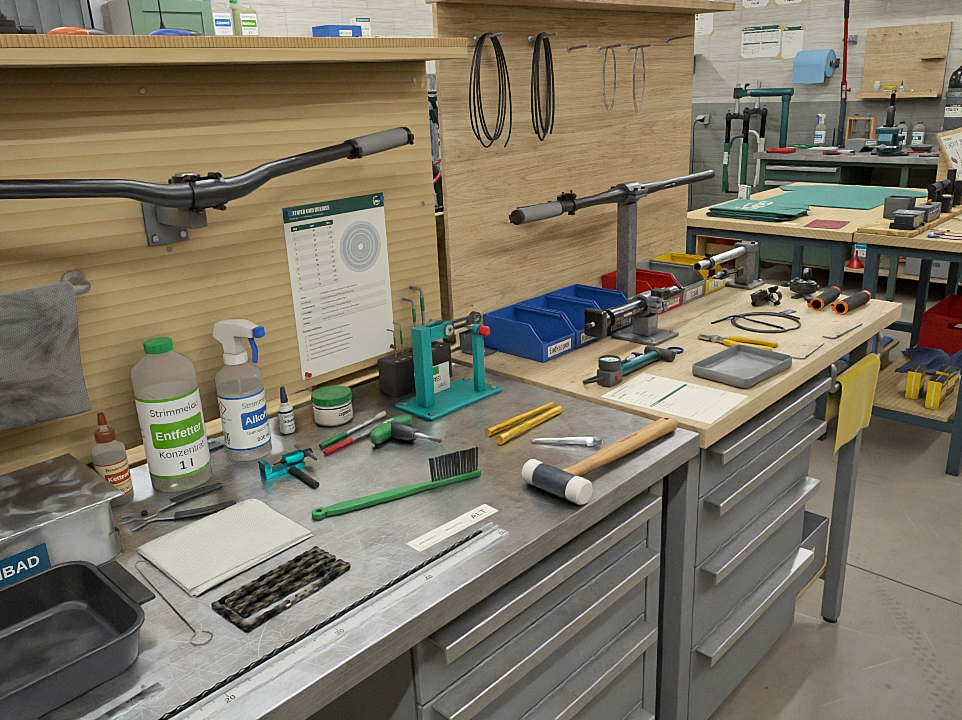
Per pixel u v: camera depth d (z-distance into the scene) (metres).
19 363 1.005
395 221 1.477
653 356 1.584
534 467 1.124
